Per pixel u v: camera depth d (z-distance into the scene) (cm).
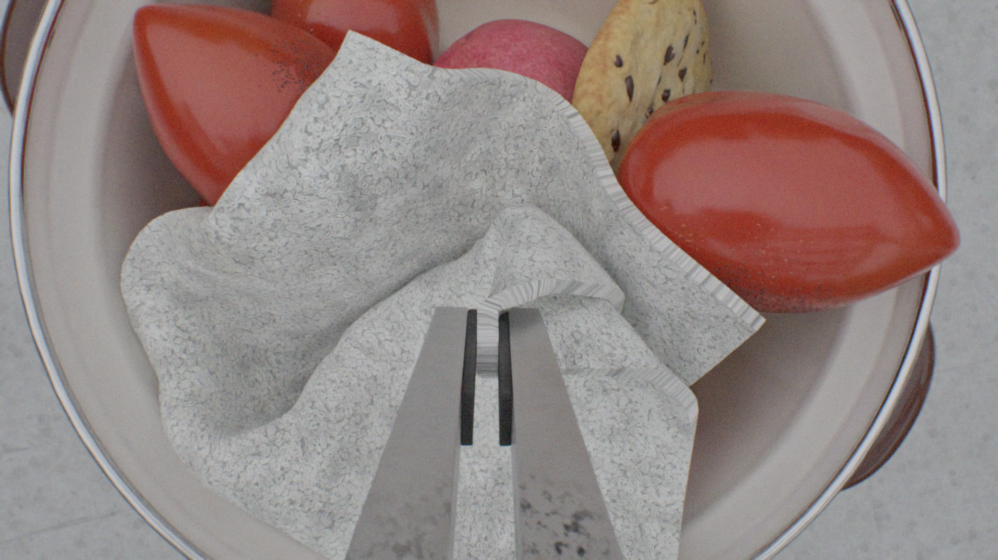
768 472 18.7
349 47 14.1
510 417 10.8
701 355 16.6
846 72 17.6
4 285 26.8
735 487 18.9
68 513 27.9
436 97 14.6
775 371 20.8
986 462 28.6
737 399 21.9
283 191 14.8
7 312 27.0
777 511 18.4
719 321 15.3
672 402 17.6
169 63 15.3
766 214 14.5
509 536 18.4
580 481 8.4
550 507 8.0
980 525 29.0
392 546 7.3
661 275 15.7
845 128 14.9
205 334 18.8
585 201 17.2
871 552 29.0
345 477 17.9
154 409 18.2
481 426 19.6
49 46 16.0
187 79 15.3
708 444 21.5
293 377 21.5
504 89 16.4
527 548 7.3
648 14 18.2
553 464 8.7
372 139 14.6
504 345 12.1
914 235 14.7
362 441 18.5
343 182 15.0
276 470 17.0
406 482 8.3
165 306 18.2
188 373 17.9
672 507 18.1
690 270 15.0
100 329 17.8
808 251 14.6
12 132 16.0
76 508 27.9
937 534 29.0
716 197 14.8
